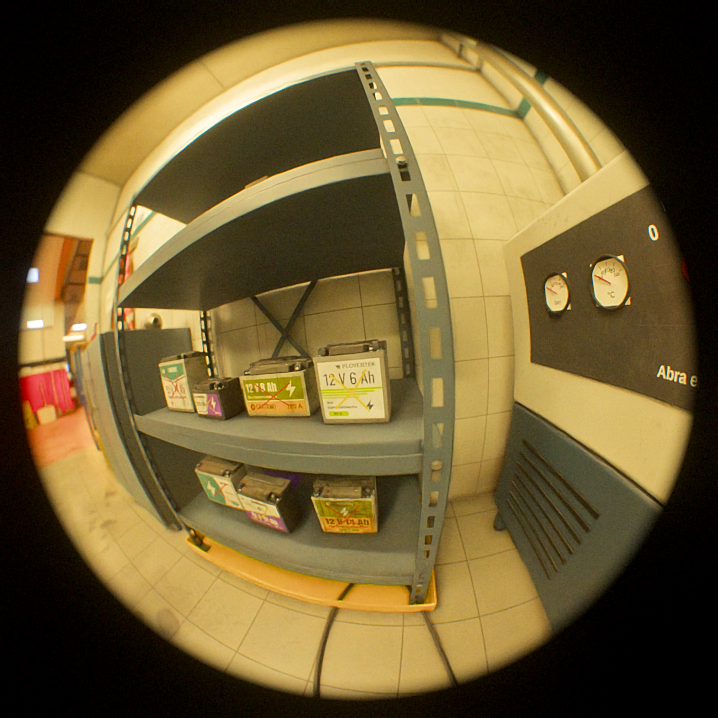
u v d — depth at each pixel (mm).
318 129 298
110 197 735
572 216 149
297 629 201
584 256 154
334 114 255
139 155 634
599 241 117
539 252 256
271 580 353
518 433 399
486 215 501
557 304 242
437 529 216
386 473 219
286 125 264
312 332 653
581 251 157
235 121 203
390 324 610
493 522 481
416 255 178
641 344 83
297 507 464
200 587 247
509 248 357
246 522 425
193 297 472
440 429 627
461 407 607
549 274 240
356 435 276
